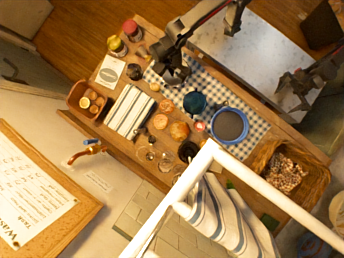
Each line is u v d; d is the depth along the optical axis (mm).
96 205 472
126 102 873
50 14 1849
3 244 231
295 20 1758
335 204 824
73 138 765
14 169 382
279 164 876
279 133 916
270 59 942
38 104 812
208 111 923
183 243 586
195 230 723
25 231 281
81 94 929
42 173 439
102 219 465
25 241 265
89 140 595
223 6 562
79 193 473
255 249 297
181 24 585
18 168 394
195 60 921
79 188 484
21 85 803
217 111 922
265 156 808
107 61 933
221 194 454
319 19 1454
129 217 531
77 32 1844
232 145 924
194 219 290
